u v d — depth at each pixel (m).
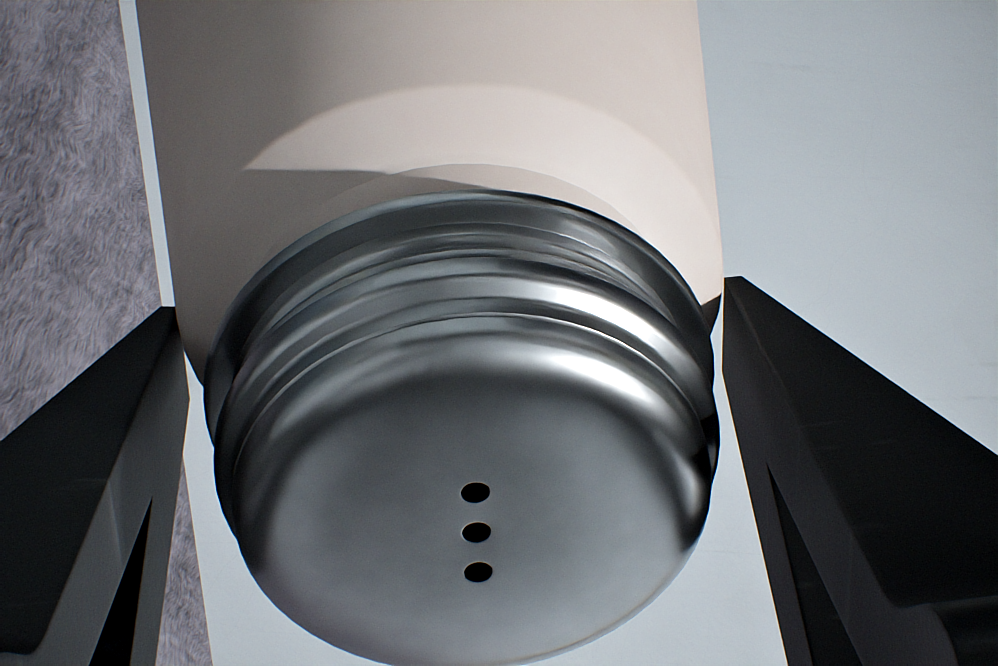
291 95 0.232
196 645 0.581
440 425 0.215
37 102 0.609
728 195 0.961
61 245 0.596
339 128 0.229
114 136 0.623
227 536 0.810
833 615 0.229
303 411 0.215
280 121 0.231
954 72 1.040
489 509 0.221
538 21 0.235
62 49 0.620
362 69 0.230
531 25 0.235
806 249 0.959
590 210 0.224
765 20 1.020
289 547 0.222
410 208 0.221
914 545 0.205
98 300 0.596
